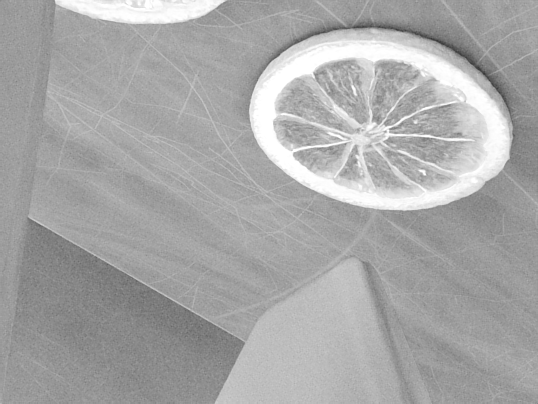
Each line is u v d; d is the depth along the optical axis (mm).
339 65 222
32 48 59
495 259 282
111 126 267
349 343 90
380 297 92
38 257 702
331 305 94
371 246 290
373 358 87
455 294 303
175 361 752
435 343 333
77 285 716
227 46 231
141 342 738
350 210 277
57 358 689
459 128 232
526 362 330
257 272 317
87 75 251
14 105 53
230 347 794
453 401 368
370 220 279
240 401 94
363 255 295
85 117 266
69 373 692
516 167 246
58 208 310
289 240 297
